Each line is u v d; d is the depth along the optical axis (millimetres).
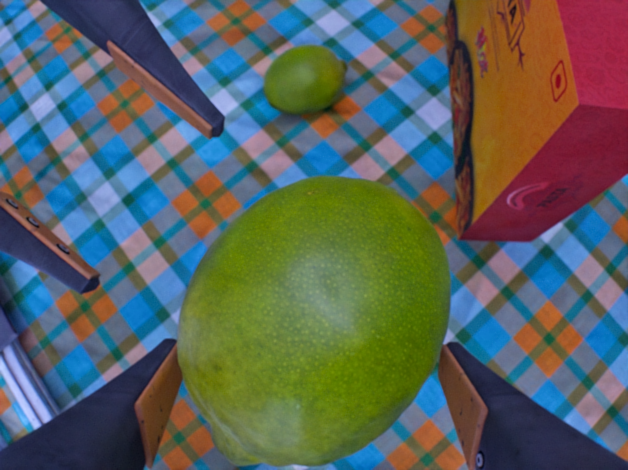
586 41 178
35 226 94
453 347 108
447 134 400
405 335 86
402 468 332
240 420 85
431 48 424
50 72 440
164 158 406
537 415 76
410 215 97
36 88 436
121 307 373
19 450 62
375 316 83
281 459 91
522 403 81
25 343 369
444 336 96
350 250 86
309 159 399
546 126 203
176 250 384
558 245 370
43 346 367
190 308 94
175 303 373
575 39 178
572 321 353
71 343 367
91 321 371
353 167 396
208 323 88
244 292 85
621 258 364
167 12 451
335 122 407
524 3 222
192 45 437
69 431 69
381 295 84
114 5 95
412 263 90
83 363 362
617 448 324
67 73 438
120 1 96
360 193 96
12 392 358
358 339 82
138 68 98
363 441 90
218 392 86
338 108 411
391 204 96
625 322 350
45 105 430
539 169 233
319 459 90
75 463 62
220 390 86
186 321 94
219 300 88
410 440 337
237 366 83
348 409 83
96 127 419
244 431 87
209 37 439
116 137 415
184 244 385
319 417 82
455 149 388
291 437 84
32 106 431
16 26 463
